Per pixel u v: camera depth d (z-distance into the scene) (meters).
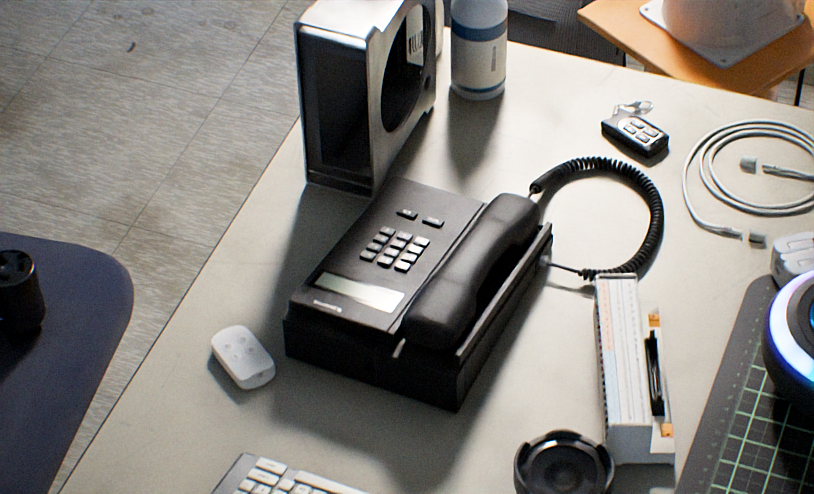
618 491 1.376
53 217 2.640
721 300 1.516
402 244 1.495
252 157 2.734
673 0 1.912
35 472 1.746
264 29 2.948
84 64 2.883
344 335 1.423
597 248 1.557
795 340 1.386
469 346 1.409
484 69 1.664
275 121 2.791
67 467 2.322
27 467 1.744
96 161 2.725
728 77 1.893
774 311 1.415
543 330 1.491
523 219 1.506
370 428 1.417
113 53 2.902
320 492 1.334
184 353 1.470
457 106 1.685
